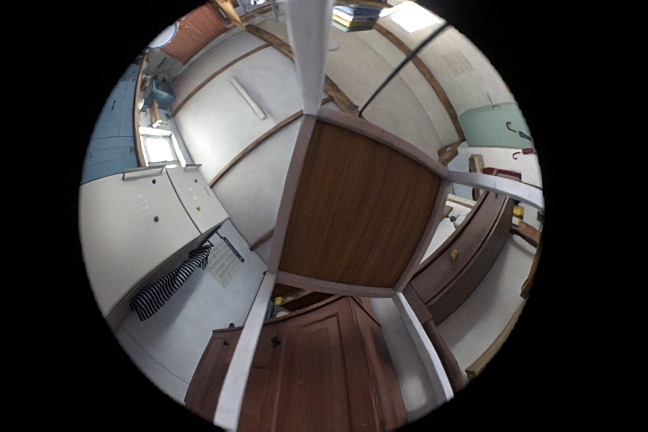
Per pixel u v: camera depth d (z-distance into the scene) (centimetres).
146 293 26.8
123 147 22.3
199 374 24.2
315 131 23.8
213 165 167.9
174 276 55.0
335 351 29.4
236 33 99.4
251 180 178.7
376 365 23.1
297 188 26.6
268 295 23.2
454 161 158.9
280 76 150.2
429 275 34.9
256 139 161.9
